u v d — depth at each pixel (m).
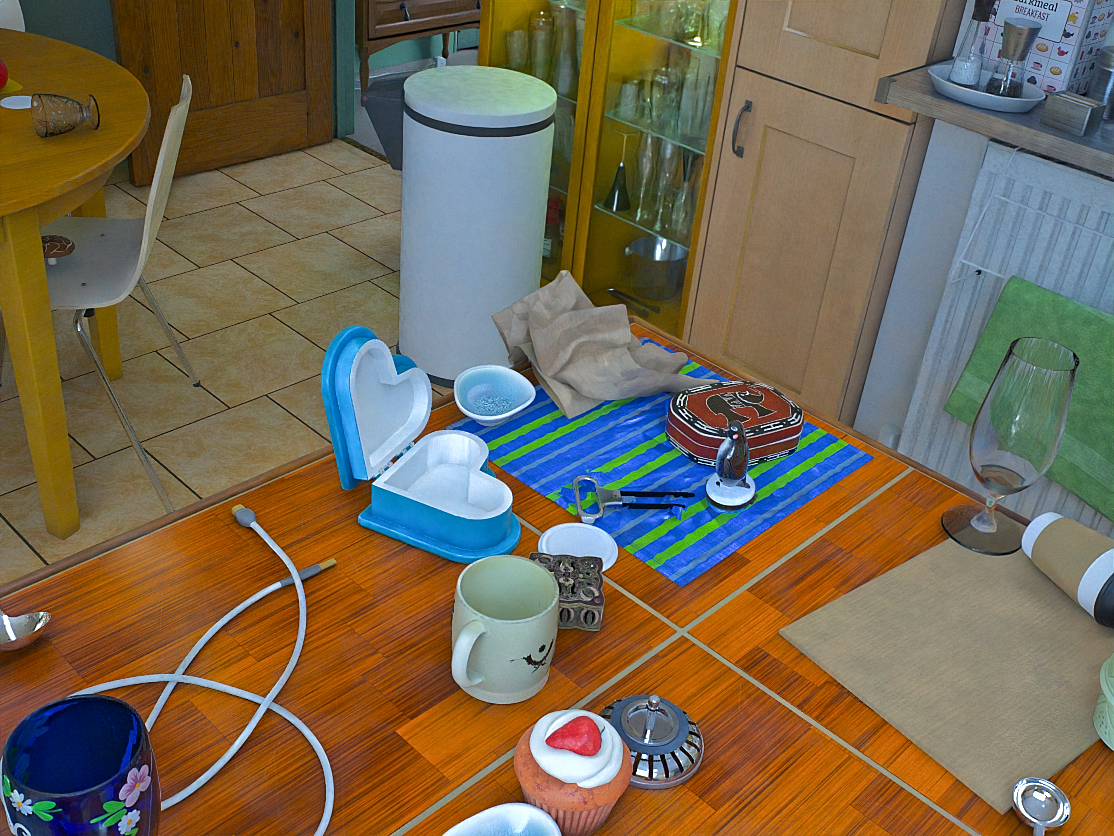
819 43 2.243
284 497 1.041
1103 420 1.938
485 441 1.139
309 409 2.789
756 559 1.027
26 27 3.515
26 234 1.993
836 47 2.222
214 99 3.809
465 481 1.071
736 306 2.609
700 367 1.295
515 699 0.861
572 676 0.891
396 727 0.835
